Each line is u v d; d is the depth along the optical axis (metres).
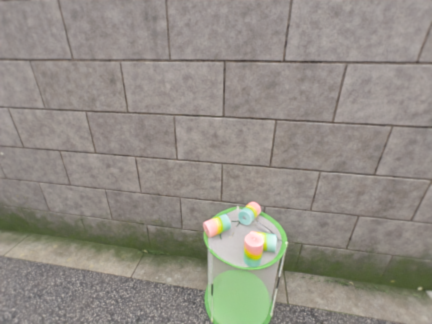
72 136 1.141
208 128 0.998
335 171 0.986
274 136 0.965
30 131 1.173
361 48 0.770
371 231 1.084
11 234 1.551
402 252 1.107
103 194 1.282
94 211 1.357
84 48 0.935
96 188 1.275
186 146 1.056
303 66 0.825
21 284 1.216
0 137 1.226
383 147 0.906
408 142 0.878
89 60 0.957
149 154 1.109
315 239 1.165
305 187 1.043
